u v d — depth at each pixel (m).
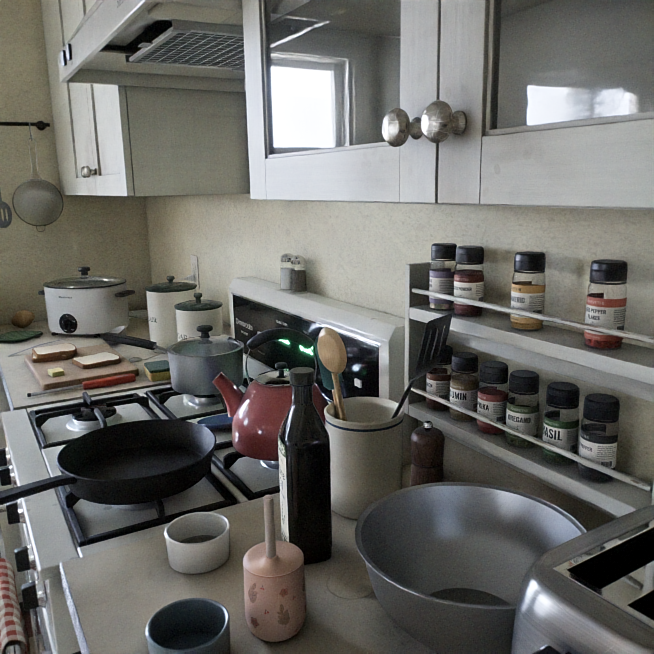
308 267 1.529
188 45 1.211
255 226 1.766
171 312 1.999
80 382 1.716
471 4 0.522
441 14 0.554
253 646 0.735
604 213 0.819
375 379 1.181
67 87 2.140
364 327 1.207
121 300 2.322
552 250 0.898
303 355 1.425
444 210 1.083
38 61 2.432
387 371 1.148
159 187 1.640
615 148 0.427
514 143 0.502
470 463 1.078
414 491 0.853
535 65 0.859
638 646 0.456
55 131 2.469
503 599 0.802
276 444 1.152
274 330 1.200
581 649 0.484
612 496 0.774
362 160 0.686
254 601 0.728
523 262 0.864
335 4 0.816
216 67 1.427
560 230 0.882
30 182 2.490
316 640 0.743
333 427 0.993
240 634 0.755
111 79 1.524
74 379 1.707
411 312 1.070
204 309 1.815
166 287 2.000
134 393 1.649
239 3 0.900
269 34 0.866
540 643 0.517
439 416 1.049
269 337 1.198
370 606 0.801
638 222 0.780
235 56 1.323
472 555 0.846
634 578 0.530
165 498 1.111
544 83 0.850
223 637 0.691
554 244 0.893
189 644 0.732
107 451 1.195
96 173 1.888
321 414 1.193
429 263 1.080
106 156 1.787
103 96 1.728
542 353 0.836
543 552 0.798
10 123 2.375
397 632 0.754
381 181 0.661
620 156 0.425
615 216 0.806
